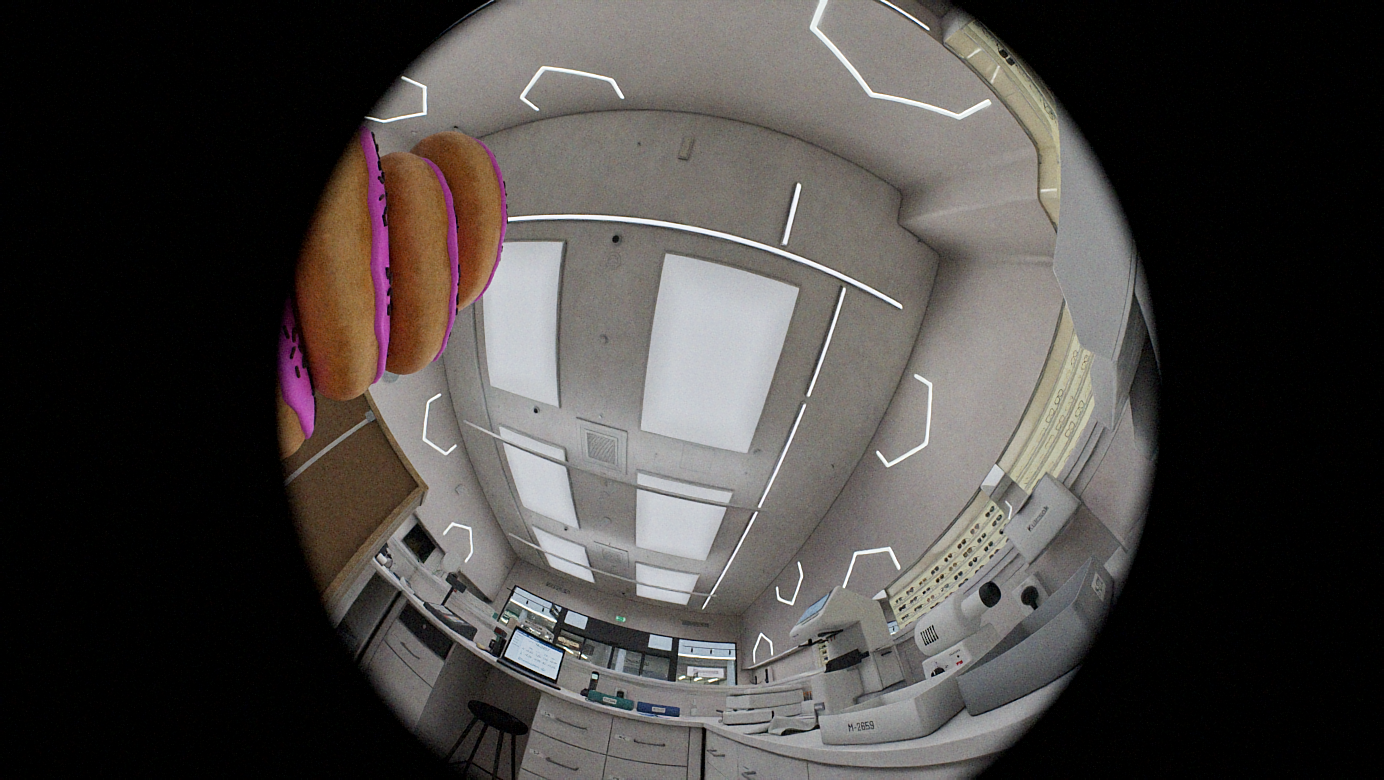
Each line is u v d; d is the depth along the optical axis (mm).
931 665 208
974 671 75
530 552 5706
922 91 586
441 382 3063
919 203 1777
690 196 2263
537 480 4071
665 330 2880
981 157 762
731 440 3517
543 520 4759
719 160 2068
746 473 3829
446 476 3294
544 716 365
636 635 5426
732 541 4663
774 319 2807
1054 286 769
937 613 275
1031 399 1103
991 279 1538
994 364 1563
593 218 2271
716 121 1833
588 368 3142
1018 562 224
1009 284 1304
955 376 2113
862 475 3596
